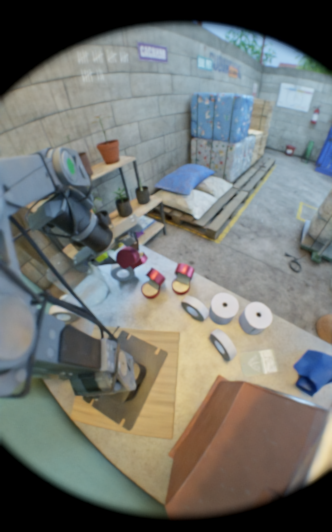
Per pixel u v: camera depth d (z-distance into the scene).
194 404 0.303
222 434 0.140
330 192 1.180
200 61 1.393
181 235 1.738
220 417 0.168
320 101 2.452
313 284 1.313
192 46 1.191
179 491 0.108
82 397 0.290
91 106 0.945
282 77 2.520
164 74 1.211
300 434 0.097
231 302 0.382
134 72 1.006
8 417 0.164
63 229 0.227
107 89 0.948
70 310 0.139
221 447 0.129
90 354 0.163
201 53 1.328
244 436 0.125
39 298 0.098
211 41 1.294
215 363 0.352
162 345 0.368
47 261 0.167
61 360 0.115
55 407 0.280
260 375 0.329
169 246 1.645
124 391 0.253
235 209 1.837
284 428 0.109
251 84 2.588
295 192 2.332
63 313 0.377
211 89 1.828
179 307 0.440
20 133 0.698
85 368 0.152
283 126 3.329
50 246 1.246
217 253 1.567
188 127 1.918
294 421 0.108
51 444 0.184
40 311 0.105
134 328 0.408
